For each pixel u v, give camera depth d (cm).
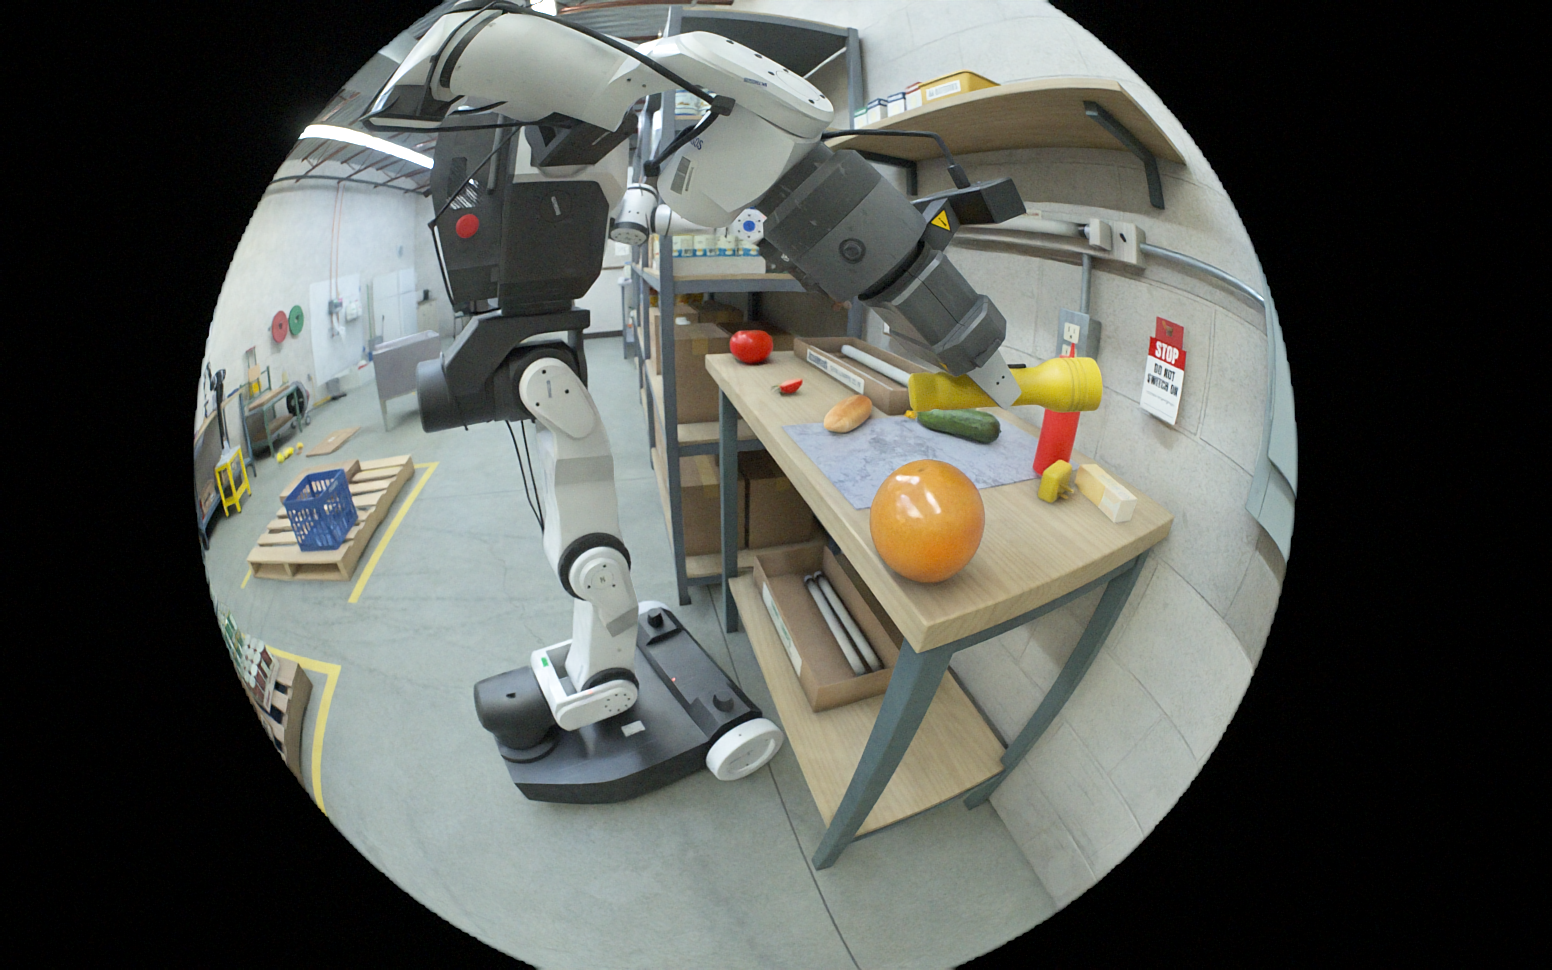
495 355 61.0
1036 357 76.9
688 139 23.4
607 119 21.6
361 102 197.2
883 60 94.6
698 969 43.6
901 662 43.9
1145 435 53.2
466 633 141.6
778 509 172.1
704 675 113.6
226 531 149.5
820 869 73.8
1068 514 48.5
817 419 76.8
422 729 98.4
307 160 216.5
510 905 51.5
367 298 571.2
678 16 84.6
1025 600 37.7
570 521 79.0
